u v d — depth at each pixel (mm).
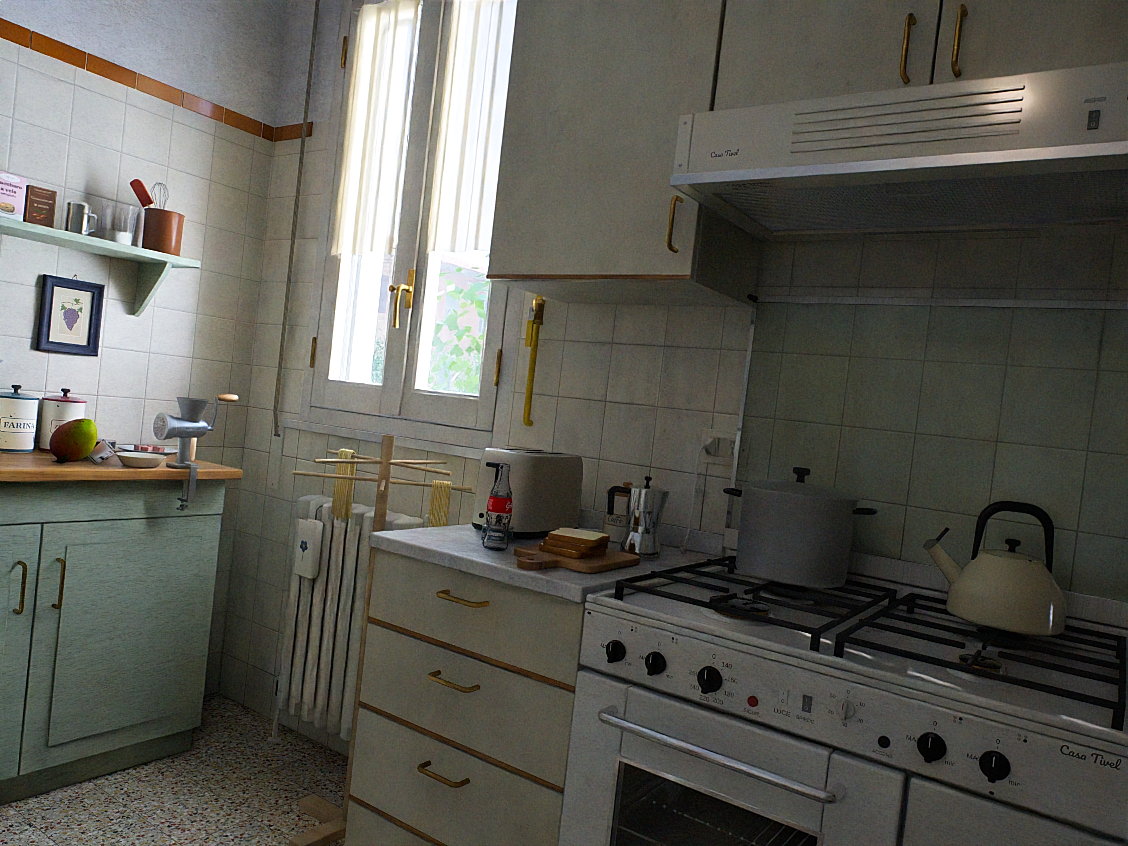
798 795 1194
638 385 2075
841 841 1157
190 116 2706
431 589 1641
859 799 1146
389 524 2361
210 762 2475
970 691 1144
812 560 1542
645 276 1692
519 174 1892
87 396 2533
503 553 1651
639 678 1357
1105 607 1469
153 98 2602
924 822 1105
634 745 1348
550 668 1472
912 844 1113
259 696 2874
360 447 2639
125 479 2201
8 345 2342
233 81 2817
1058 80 1174
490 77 2345
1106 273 1526
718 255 1727
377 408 2603
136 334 2636
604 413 2128
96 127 2473
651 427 2049
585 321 2173
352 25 2749
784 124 1400
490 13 2393
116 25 2489
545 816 1464
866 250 1773
